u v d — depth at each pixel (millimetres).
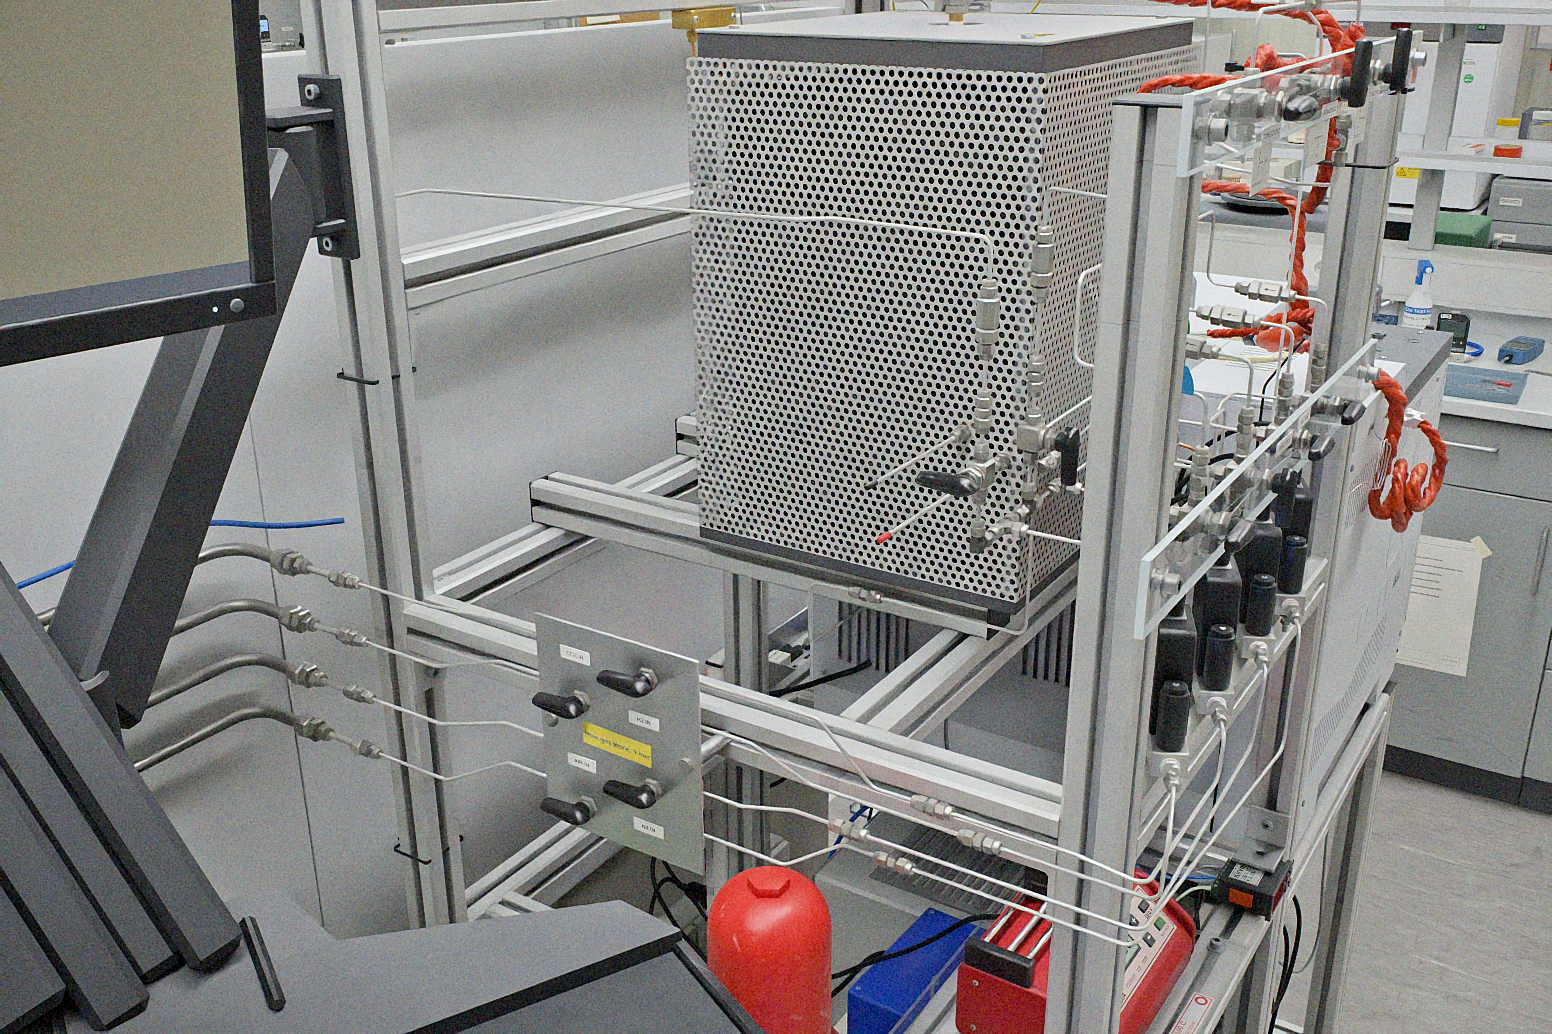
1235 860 1589
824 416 1331
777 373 1344
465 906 1546
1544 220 4729
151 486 1004
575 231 1484
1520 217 4763
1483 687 3085
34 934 850
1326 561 1478
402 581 1375
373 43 1224
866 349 1284
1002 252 1186
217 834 1520
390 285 1293
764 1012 1091
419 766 1446
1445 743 3166
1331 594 1533
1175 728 1063
